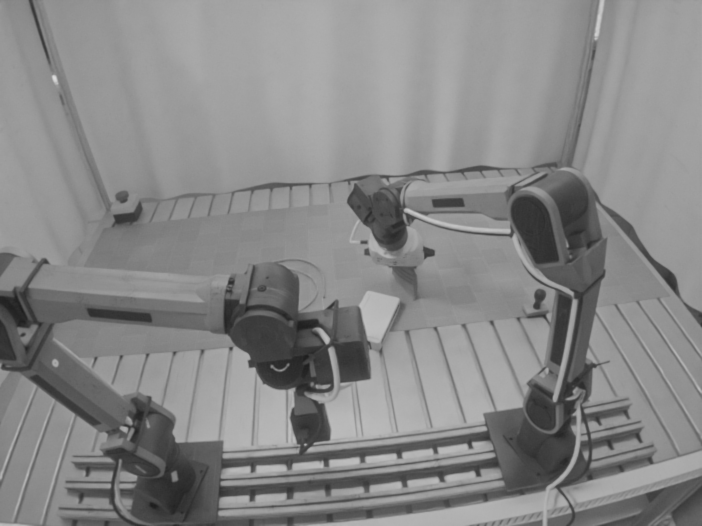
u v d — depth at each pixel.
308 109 1.247
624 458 0.644
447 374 0.841
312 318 0.452
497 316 0.928
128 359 0.889
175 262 1.126
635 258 1.042
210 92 1.181
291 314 0.396
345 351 0.430
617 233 1.122
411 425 0.751
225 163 1.318
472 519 0.622
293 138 1.305
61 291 0.382
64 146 1.175
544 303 0.926
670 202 0.955
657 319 0.887
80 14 1.018
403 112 1.273
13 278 0.385
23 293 0.373
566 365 0.534
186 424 0.770
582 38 1.169
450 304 0.963
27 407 0.798
